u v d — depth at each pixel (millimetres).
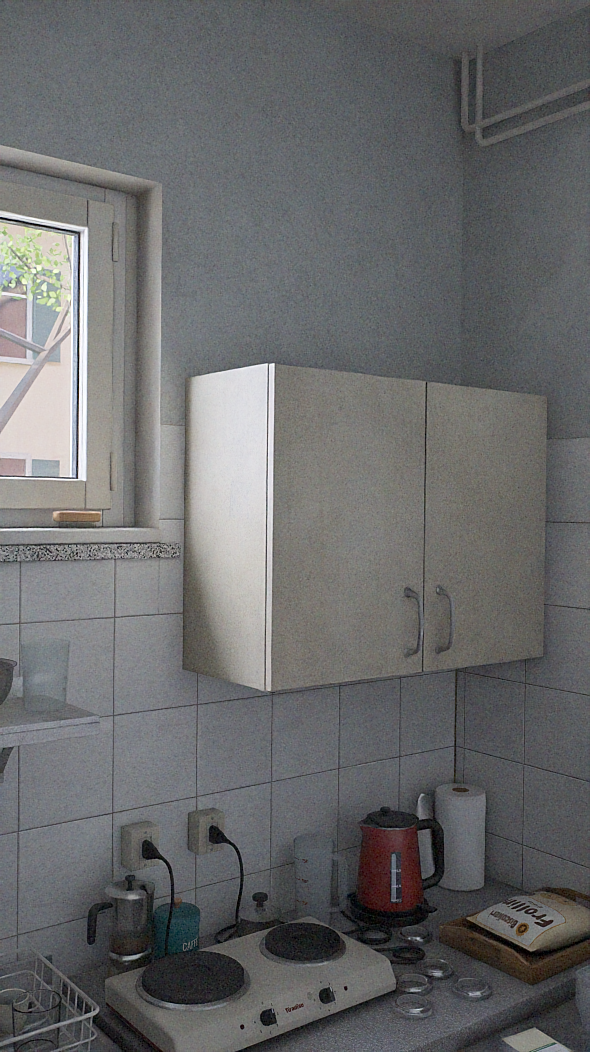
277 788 2299
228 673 1997
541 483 2357
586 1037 1805
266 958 1914
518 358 2487
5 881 1908
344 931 2196
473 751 2607
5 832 1906
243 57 2204
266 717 2277
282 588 1898
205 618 2065
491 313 2556
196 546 2092
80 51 1969
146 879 2095
